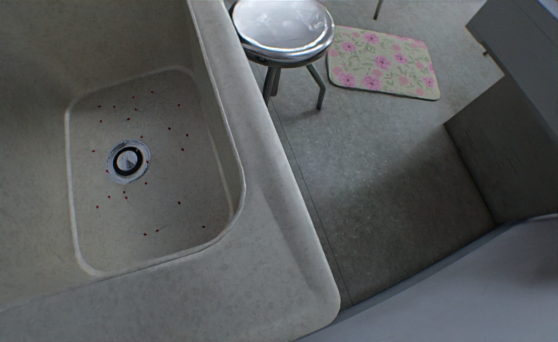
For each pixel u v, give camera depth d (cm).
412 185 102.7
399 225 96.3
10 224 25.7
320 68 120.2
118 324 16.6
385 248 92.8
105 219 36.8
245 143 22.4
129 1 33.8
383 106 115.4
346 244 92.5
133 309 17.1
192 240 36.9
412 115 115.2
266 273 18.8
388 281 88.6
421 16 143.5
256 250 19.4
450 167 107.2
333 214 96.1
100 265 34.4
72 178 38.5
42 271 27.3
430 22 142.3
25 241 26.9
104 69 42.0
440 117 116.4
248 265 19.0
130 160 40.1
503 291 48.5
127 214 37.4
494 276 57.2
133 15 35.9
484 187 101.3
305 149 104.6
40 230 29.6
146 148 41.2
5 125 28.9
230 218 38.4
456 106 120.0
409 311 60.9
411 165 105.9
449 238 95.7
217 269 18.7
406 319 57.1
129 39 39.1
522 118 78.5
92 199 37.7
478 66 132.7
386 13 140.7
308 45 59.4
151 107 44.1
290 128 107.5
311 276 18.7
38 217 30.0
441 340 42.0
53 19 31.7
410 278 88.1
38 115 35.3
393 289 84.4
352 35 128.1
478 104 93.7
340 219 95.6
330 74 117.7
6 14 28.9
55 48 35.2
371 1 143.6
